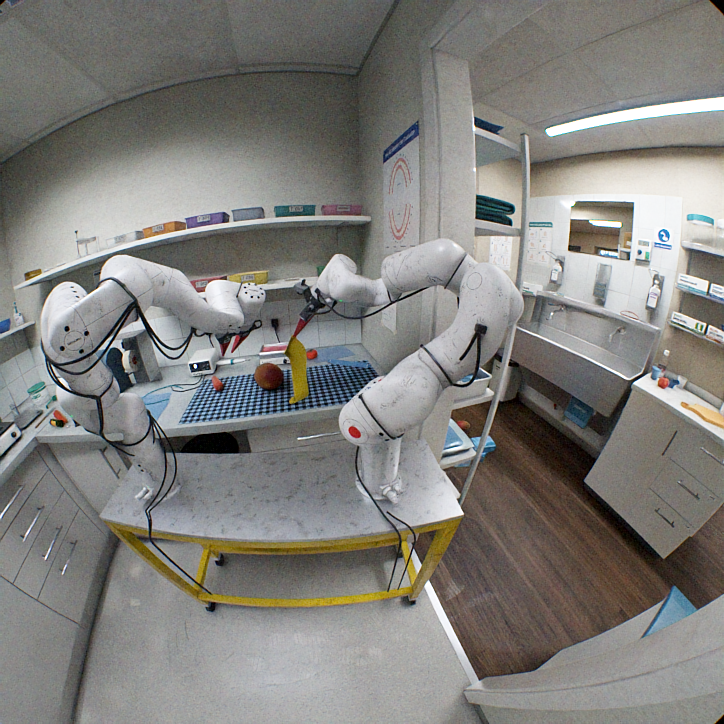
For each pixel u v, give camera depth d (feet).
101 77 1.049
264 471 2.204
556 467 5.082
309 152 3.220
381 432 1.347
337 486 2.073
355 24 1.489
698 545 1.635
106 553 2.684
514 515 4.136
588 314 4.940
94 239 2.515
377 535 1.691
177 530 1.503
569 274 5.412
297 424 2.955
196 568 3.157
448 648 2.133
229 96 2.418
